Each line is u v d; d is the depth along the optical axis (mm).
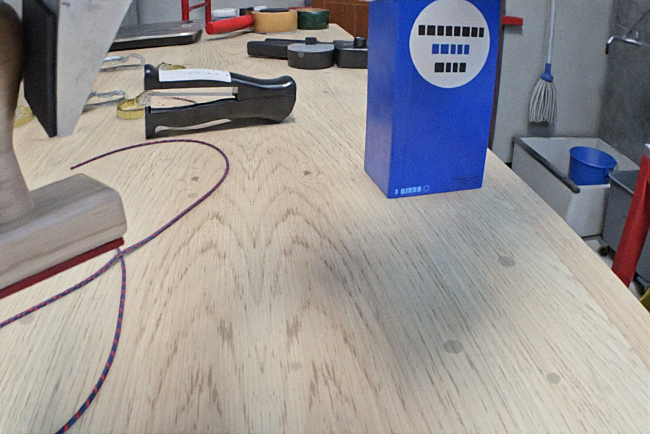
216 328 273
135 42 1067
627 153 2232
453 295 295
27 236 113
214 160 484
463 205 397
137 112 605
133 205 404
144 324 275
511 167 2500
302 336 267
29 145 543
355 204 401
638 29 1991
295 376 241
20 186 118
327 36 1144
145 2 2016
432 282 307
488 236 354
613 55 2246
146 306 289
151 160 488
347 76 781
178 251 343
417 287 303
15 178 116
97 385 227
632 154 2189
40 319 273
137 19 2030
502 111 2393
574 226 1993
